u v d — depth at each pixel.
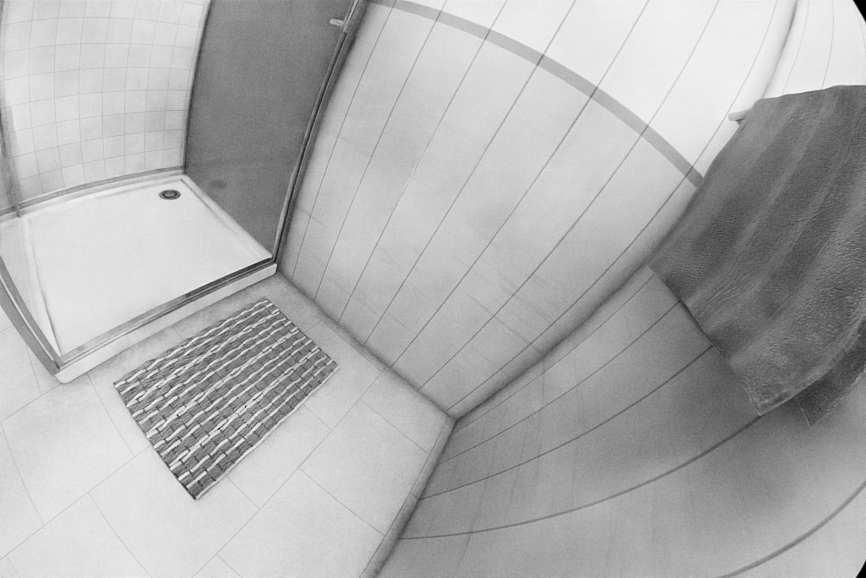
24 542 0.176
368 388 0.933
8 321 0.440
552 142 0.504
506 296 0.704
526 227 0.610
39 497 0.270
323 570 0.482
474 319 0.780
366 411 0.865
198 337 0.771
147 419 0.546
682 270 0.253
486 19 0.446
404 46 0.560
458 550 0.390
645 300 0.416
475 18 0.455
